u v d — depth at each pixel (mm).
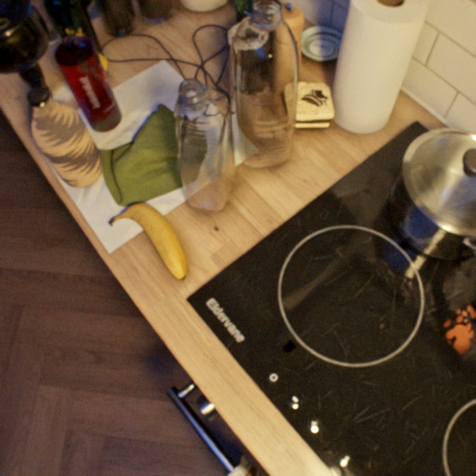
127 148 697
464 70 645
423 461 517
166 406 1403
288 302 606
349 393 554
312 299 608
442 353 575
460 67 648
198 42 831
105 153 700
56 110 557
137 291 618
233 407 553
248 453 1343
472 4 562
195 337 591
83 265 1610
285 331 589
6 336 1492
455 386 556
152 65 805
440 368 566
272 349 579
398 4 566
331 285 616
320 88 720
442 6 602
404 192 592
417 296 609
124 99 767
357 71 618
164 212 669
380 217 661
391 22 526
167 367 1457
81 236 1660
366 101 663
